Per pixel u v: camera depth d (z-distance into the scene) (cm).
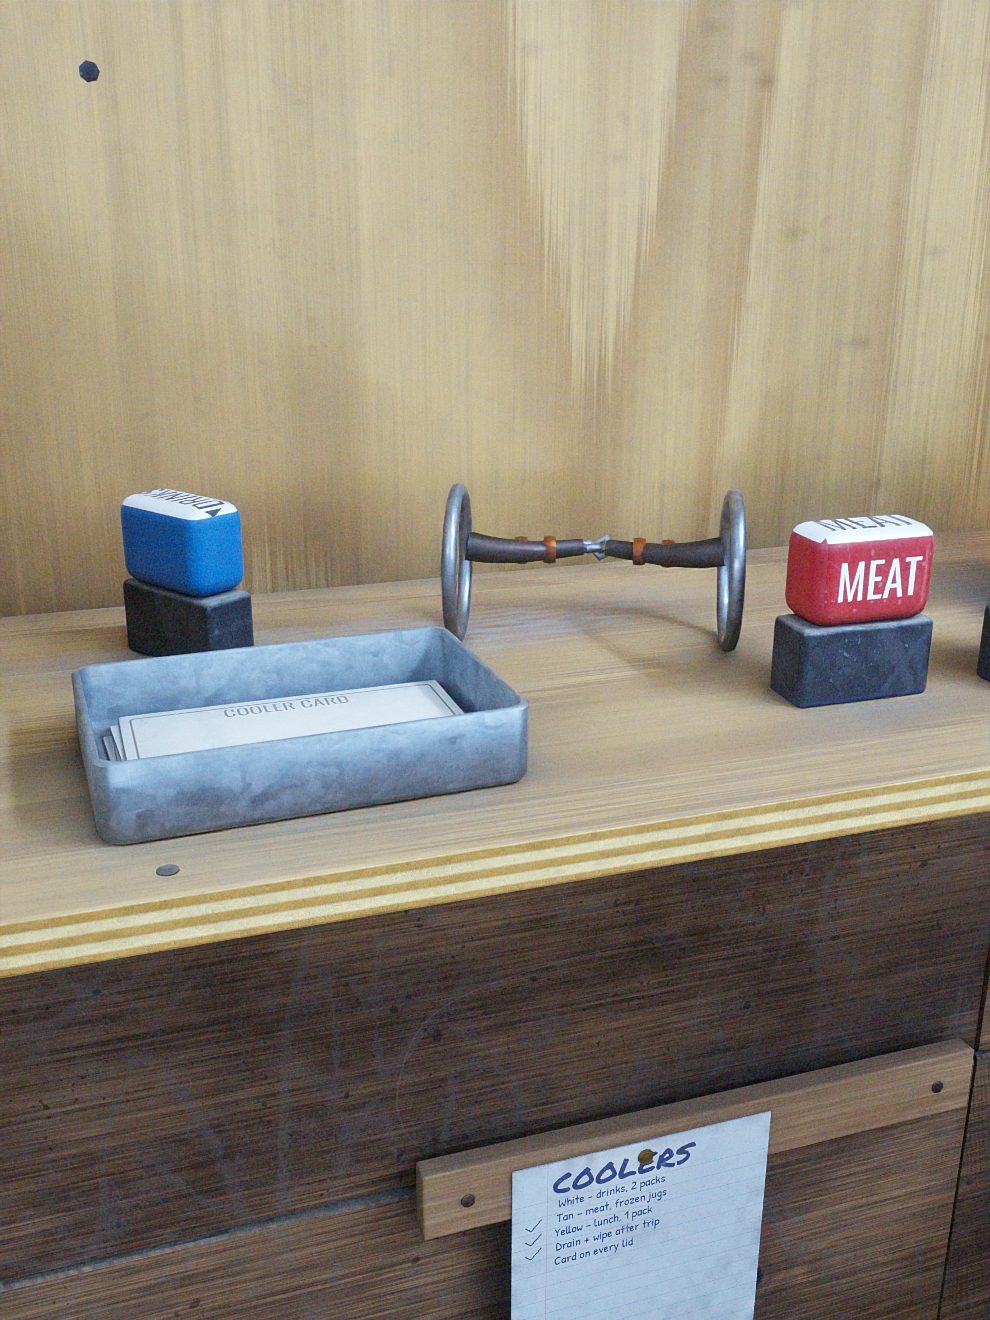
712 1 68.5
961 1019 99.0
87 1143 78.1
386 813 44.6
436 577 73.7
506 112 66.9
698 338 74.2
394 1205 86.8
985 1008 99.2
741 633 63.0
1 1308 79.6
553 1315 90.2
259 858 41.6
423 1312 90.6
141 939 39.5
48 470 65.2
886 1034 96.9
